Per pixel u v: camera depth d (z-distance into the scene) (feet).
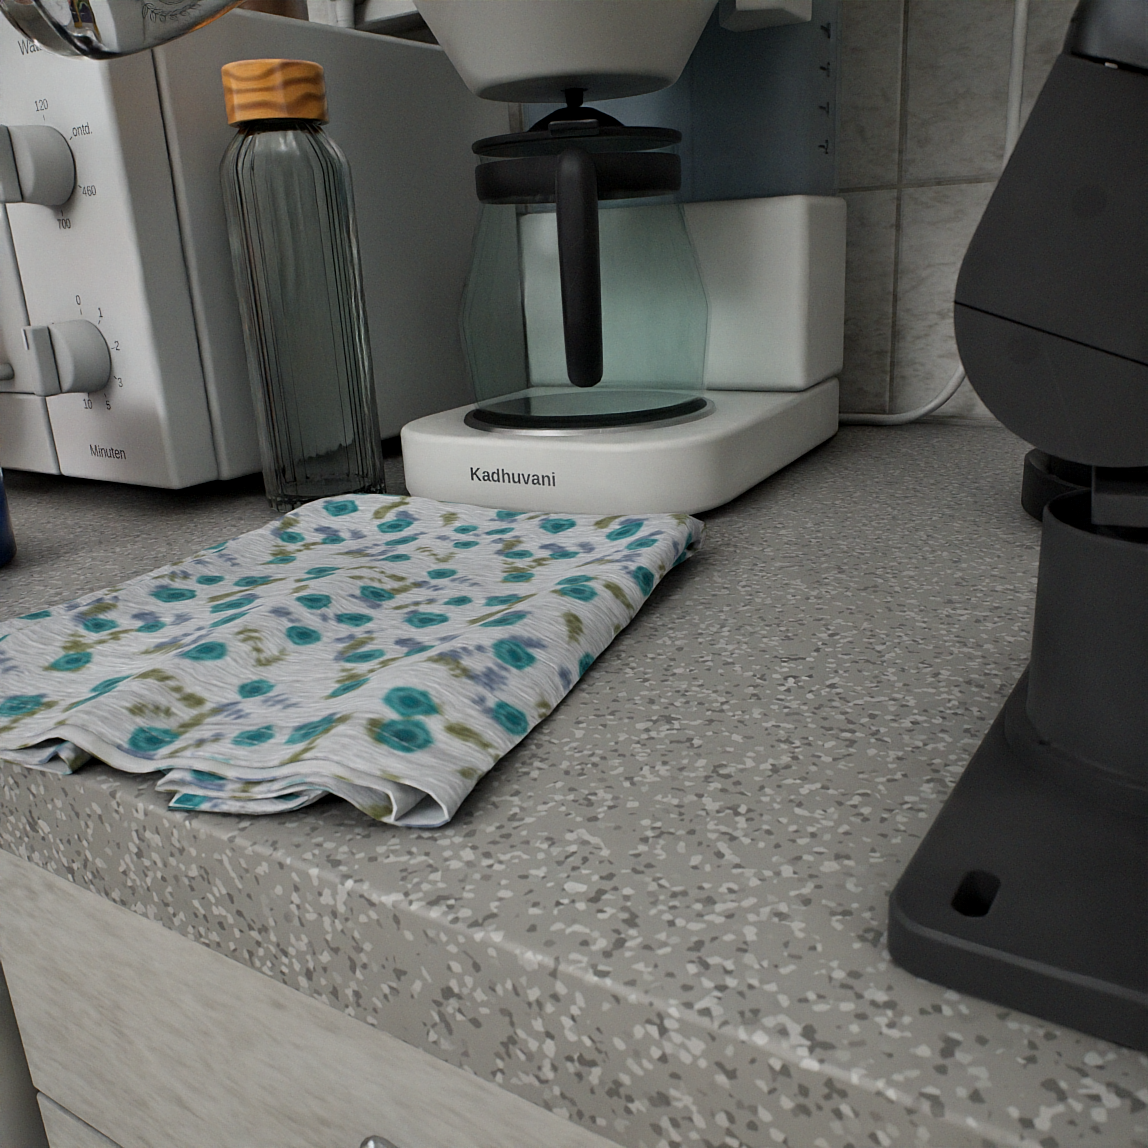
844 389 2.426
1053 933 0.595
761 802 0.815
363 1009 0.772
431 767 0.826
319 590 1.219
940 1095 0.532
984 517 1.568
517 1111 0.814
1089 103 0.618
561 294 1.466
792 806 0.807
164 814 0.850
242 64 1.609
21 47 1.710
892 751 0.883
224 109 1.807
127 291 1.739
